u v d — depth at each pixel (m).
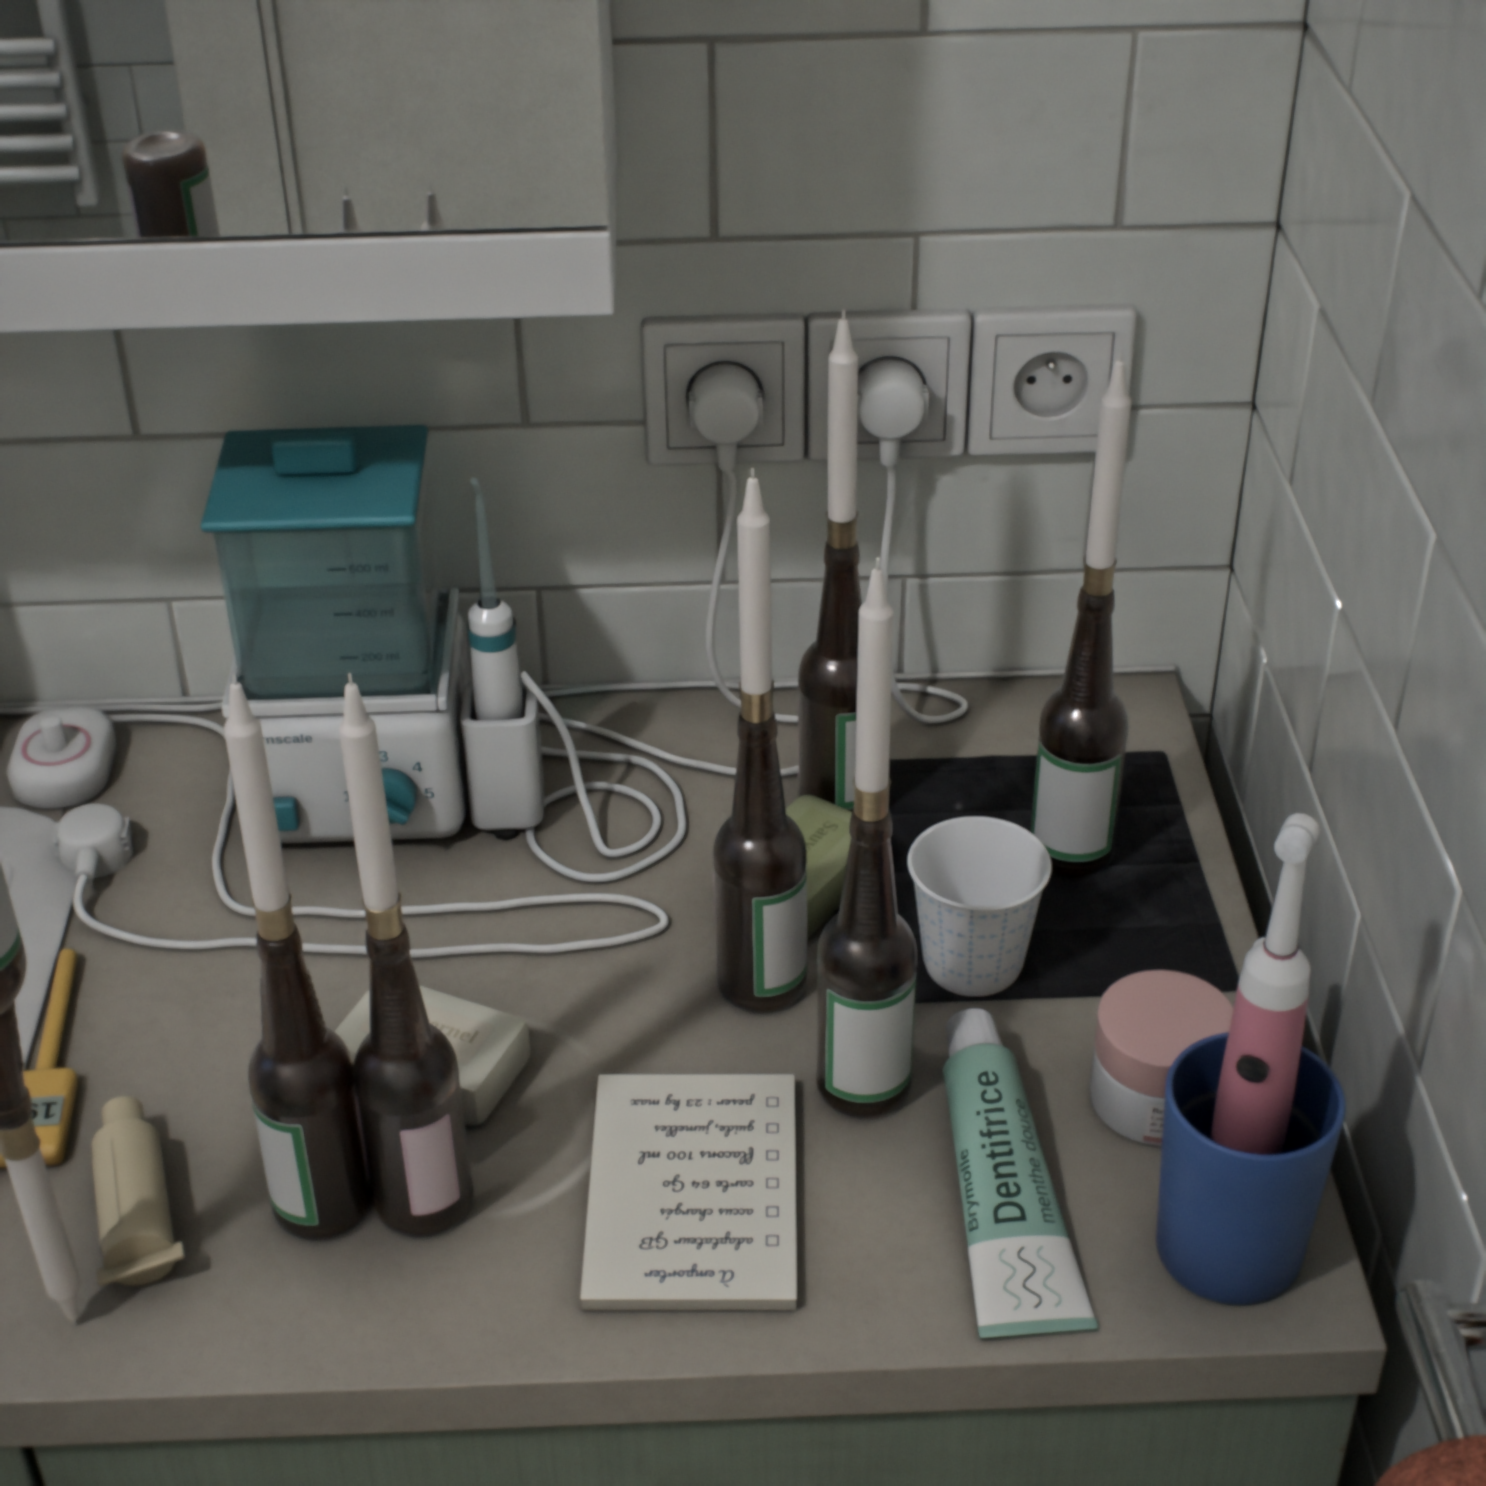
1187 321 1.212
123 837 1.210
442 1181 0.998
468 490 1.256
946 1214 1.025
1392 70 0.985
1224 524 1.288
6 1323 0.983
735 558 1.289
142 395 1.214
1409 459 0.980
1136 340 1.217
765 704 1.032
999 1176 1.016
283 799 1.193
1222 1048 0.978
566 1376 0.959
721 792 1.261
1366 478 1.042
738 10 1.103
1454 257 0.915
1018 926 1.103
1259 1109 0.934
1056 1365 0.963
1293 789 1.188
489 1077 1.059
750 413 1.198
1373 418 1.031
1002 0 1.105
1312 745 1.149
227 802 1.252
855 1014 1.028
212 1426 0.966
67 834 1.203
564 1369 0.962
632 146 1.142
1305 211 1.128
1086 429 1.239
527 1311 0.986
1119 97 1.137
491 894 1.197
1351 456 1.065
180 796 1.263
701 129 1.138
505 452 1.243
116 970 1.155
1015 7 1.108
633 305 1.194
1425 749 0.971
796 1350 0.968
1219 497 1.278
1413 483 0.975
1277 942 0.893
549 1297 0.991
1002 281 1.194
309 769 1.186
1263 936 1.261
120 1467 0.989
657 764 1.281
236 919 1.184
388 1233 1.020
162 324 1.003
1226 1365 0.968
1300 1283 0.993
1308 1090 0.973
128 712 1.324
